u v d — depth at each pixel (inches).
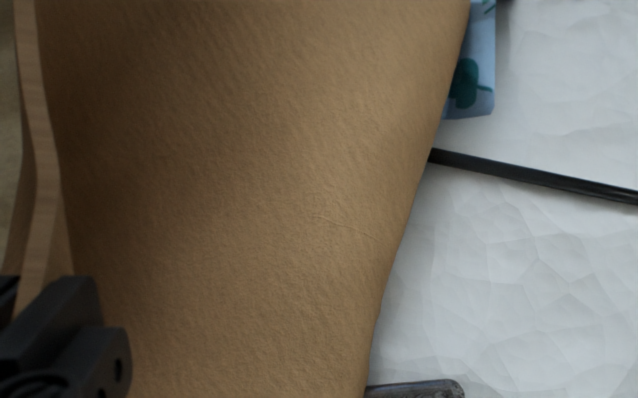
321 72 8.48
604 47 12.30
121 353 4.93
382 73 8.68
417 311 9.62
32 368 3.96
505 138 11.10
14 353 3.80
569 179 10.59
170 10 7.94
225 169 8.52
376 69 8.66
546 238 10.42
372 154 8.46
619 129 11.54
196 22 8.10
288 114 8.42
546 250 10.33
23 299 4.66
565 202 10.74
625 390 9.58
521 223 10.47
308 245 8.06
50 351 4.23
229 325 8.08
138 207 8.54
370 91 8.58
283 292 7.96
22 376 3.75
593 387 9.53
